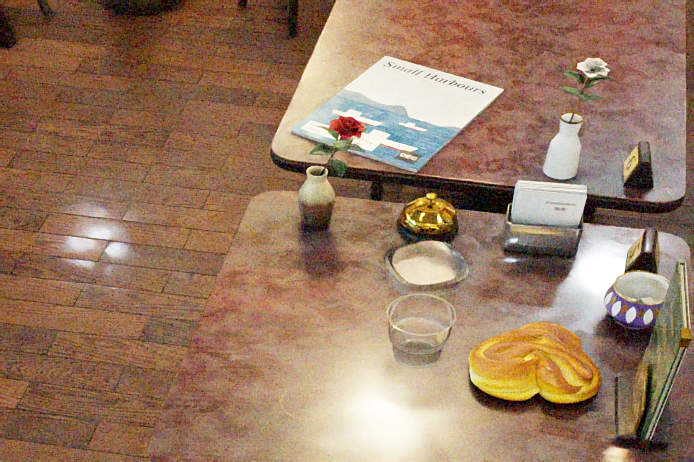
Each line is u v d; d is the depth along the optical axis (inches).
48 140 114.79
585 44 85.58
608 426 58.21
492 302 64.71
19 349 93.56
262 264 66.56
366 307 64.15
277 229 68.91
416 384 59.97
